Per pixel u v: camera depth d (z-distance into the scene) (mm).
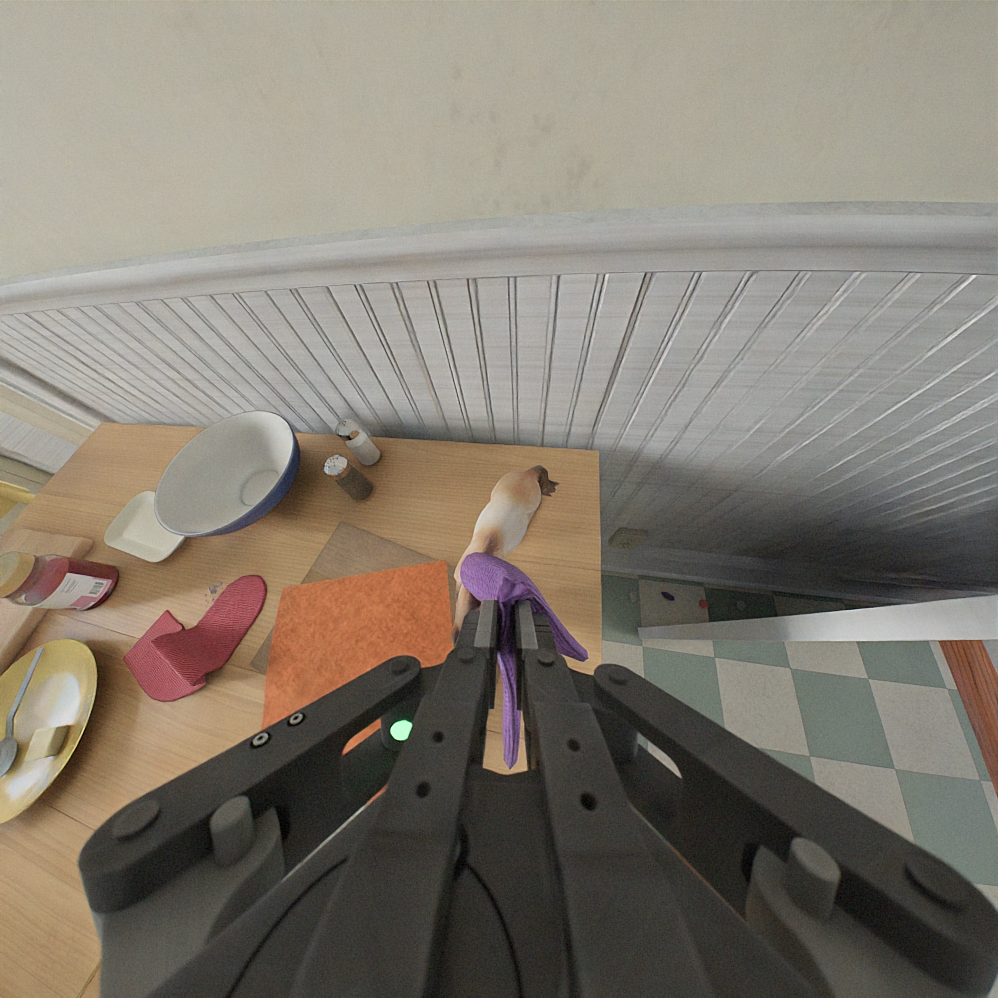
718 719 823
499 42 154
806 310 242
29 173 240
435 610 348
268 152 212
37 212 270
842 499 477
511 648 116
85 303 356
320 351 377
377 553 394
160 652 325
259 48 167
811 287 227
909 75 136
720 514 598
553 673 74
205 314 351
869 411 318
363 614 356
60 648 373
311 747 54
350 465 389
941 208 170
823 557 712
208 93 187
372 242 241
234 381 462
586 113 173
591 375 343
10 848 286
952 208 168
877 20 125
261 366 420
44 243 299
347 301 308
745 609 944
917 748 728
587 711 56
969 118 142
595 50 151
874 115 150
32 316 397
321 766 56
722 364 302
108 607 410
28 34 168
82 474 553
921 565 659
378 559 390
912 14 121
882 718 769
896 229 176
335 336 352
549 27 147
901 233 177
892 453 368
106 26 163
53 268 325
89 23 162
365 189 224
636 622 969
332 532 423
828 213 180
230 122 199
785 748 772
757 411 348
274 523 442
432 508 421
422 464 460
